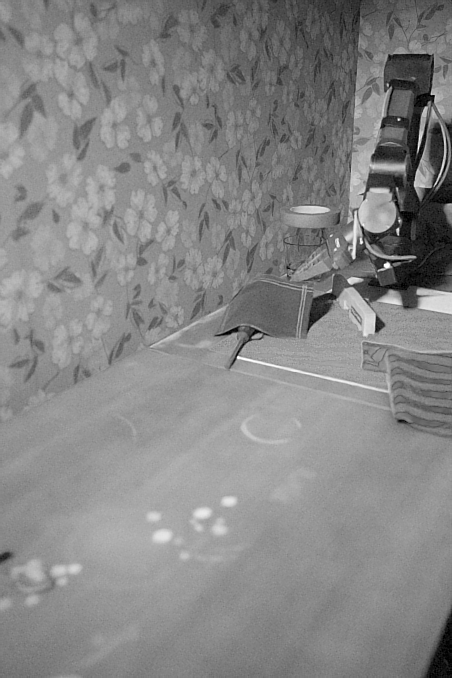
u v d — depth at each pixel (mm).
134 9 939
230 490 691
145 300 1093
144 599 548
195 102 1106
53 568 582
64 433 803
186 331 1118
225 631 515
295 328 1105
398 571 577
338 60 1556
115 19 911
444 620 524
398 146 1071
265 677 475
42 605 541
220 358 1012
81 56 871
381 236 1082
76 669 482
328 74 1524
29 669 482
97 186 945
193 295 1214
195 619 527
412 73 1160
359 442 780
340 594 552
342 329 1118
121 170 982
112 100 937
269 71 1294
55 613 533
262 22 1237
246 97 1240
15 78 789
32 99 816
